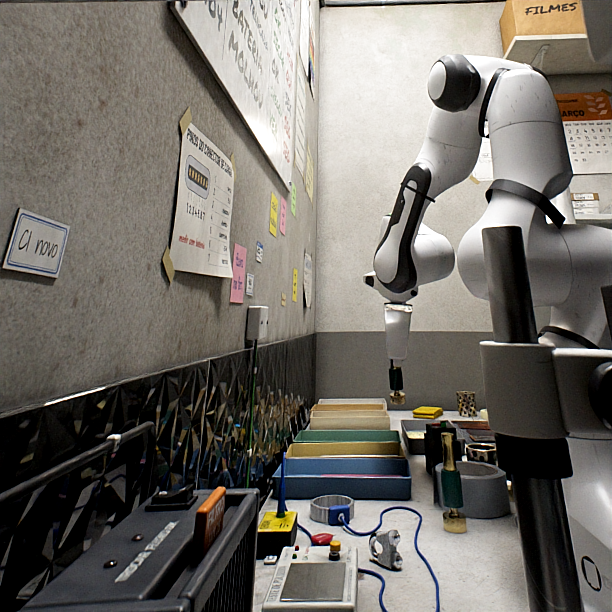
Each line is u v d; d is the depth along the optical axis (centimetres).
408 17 228.1
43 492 30.4
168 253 48.9
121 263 40.0
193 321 56.1
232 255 72.2
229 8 70.6
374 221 195.0
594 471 60.6
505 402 37.4
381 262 102.2
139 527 30.3
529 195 72.7
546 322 175.2
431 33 224.6
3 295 27.6
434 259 104.4
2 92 27.5
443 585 61.9
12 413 27.7
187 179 54.1
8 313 28.0
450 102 89.0
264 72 94.4
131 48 42.2
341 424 128.4
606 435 62.4
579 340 66.5
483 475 90.2
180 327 52.3
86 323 35.2
